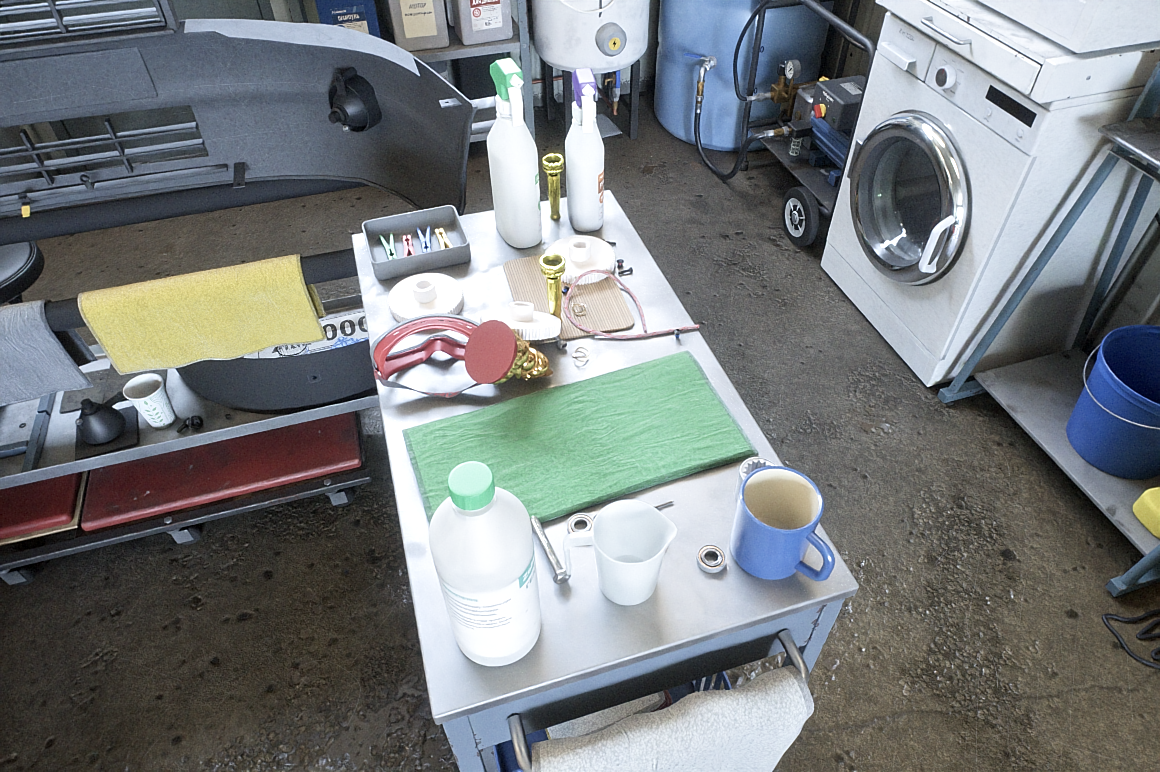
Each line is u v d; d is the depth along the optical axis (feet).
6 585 5.736
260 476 5.950
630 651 2.424
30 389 4.668
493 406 3.154
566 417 3.099
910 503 6.190
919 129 6.165
